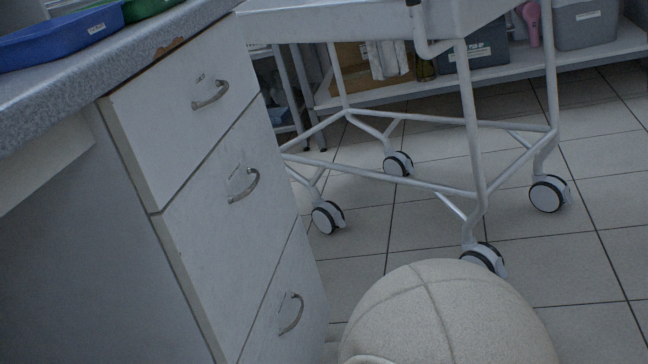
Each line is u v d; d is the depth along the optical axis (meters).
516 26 2.532
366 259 1.721
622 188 1.713
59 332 0.848
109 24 0.732
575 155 1.961
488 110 2.506
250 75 1.065
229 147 0.929
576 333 1.260
